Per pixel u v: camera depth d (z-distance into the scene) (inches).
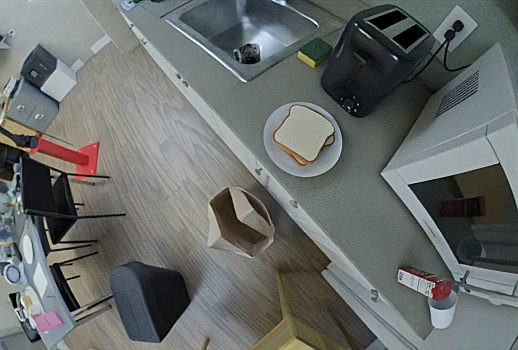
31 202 18.37
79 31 52.15
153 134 54.13
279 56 16.66
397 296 10.81
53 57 48.02
